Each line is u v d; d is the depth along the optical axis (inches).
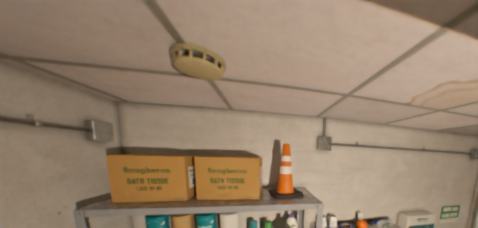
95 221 30.30
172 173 29.11
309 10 11.49
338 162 49.95
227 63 19.16
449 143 59.50
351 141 49.85
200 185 31.07
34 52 16.70
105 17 12.20
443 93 24.87
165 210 26.13
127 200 27.80
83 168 28.15
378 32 13.31
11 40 14.72
